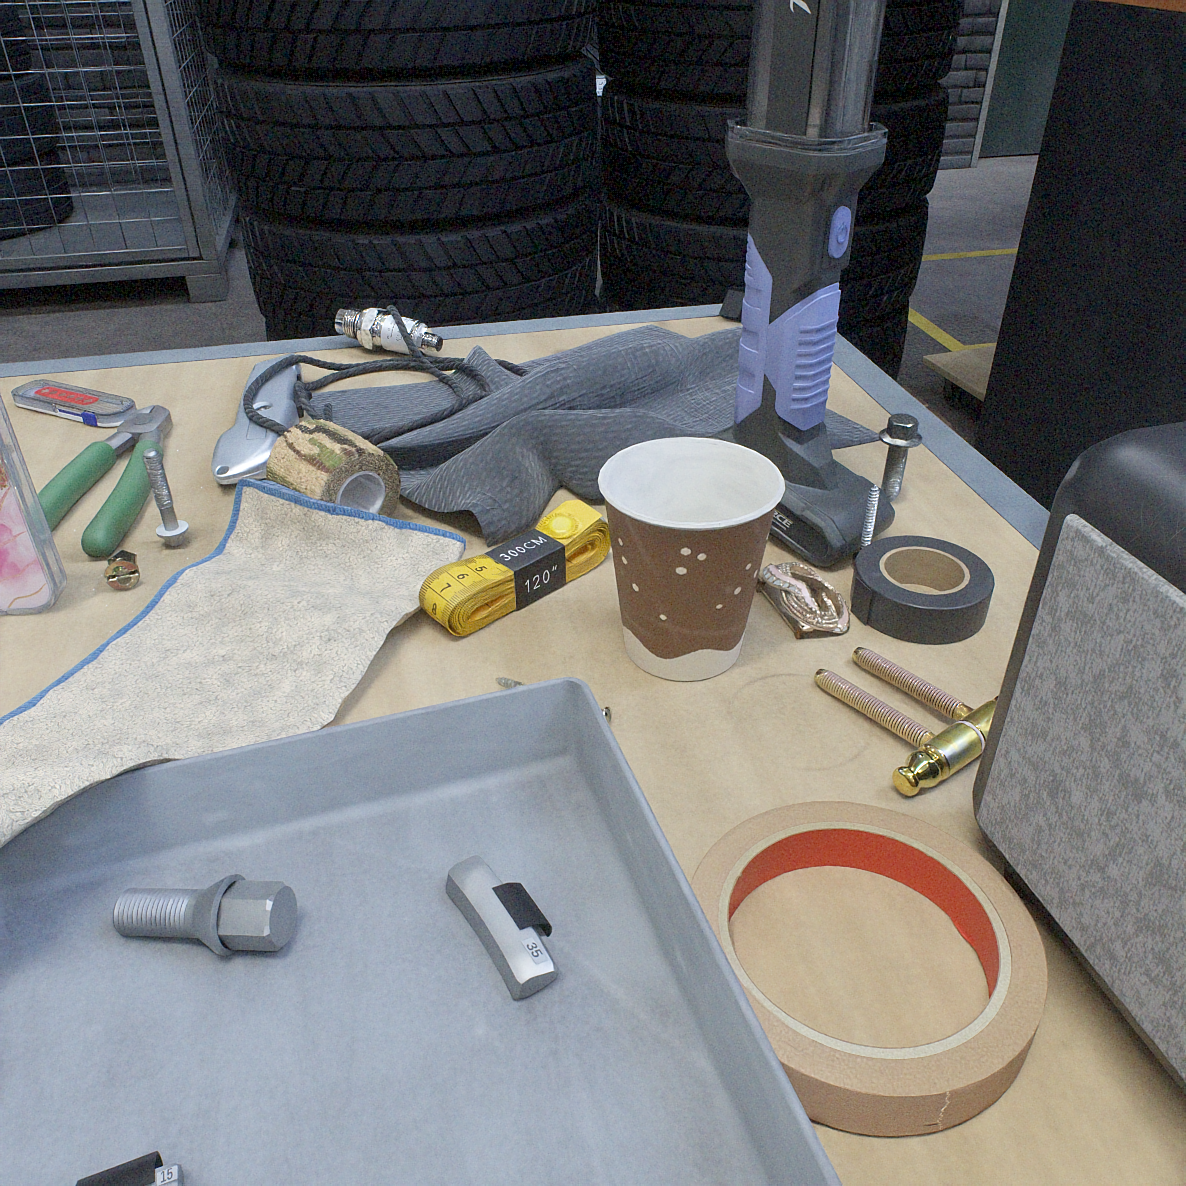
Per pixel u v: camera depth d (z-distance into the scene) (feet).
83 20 11.017
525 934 0.965
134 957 0.983
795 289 1.418
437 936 1.000
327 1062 0.893
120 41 11.189
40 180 10.201
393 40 4.571
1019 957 0.915
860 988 0.963
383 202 4.928
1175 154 3.885
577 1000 0.940
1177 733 0.734
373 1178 0.811
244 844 1.098
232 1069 0.888
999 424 5.245
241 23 4.675
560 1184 0.806
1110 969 0.848
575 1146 0.831
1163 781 0.755
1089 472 0.805
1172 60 3.842
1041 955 0.918
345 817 1.127
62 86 11.306
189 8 11.159
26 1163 0.824
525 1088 0.871
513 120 4.939
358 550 1.534
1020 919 0.950
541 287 5.484
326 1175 0.814
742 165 1.374
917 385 7.900
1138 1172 0.822
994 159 14.524
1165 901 0.773
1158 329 4.085
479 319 5.373
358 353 2.318
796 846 1.056
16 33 9.768
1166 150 3.926
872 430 1.960
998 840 0.975
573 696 1.149
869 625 1.435
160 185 11.926
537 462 1.736
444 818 1.128
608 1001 0.939
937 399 7.679
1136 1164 0.827
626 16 5.322
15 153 9.828
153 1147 0.833
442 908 1.027
